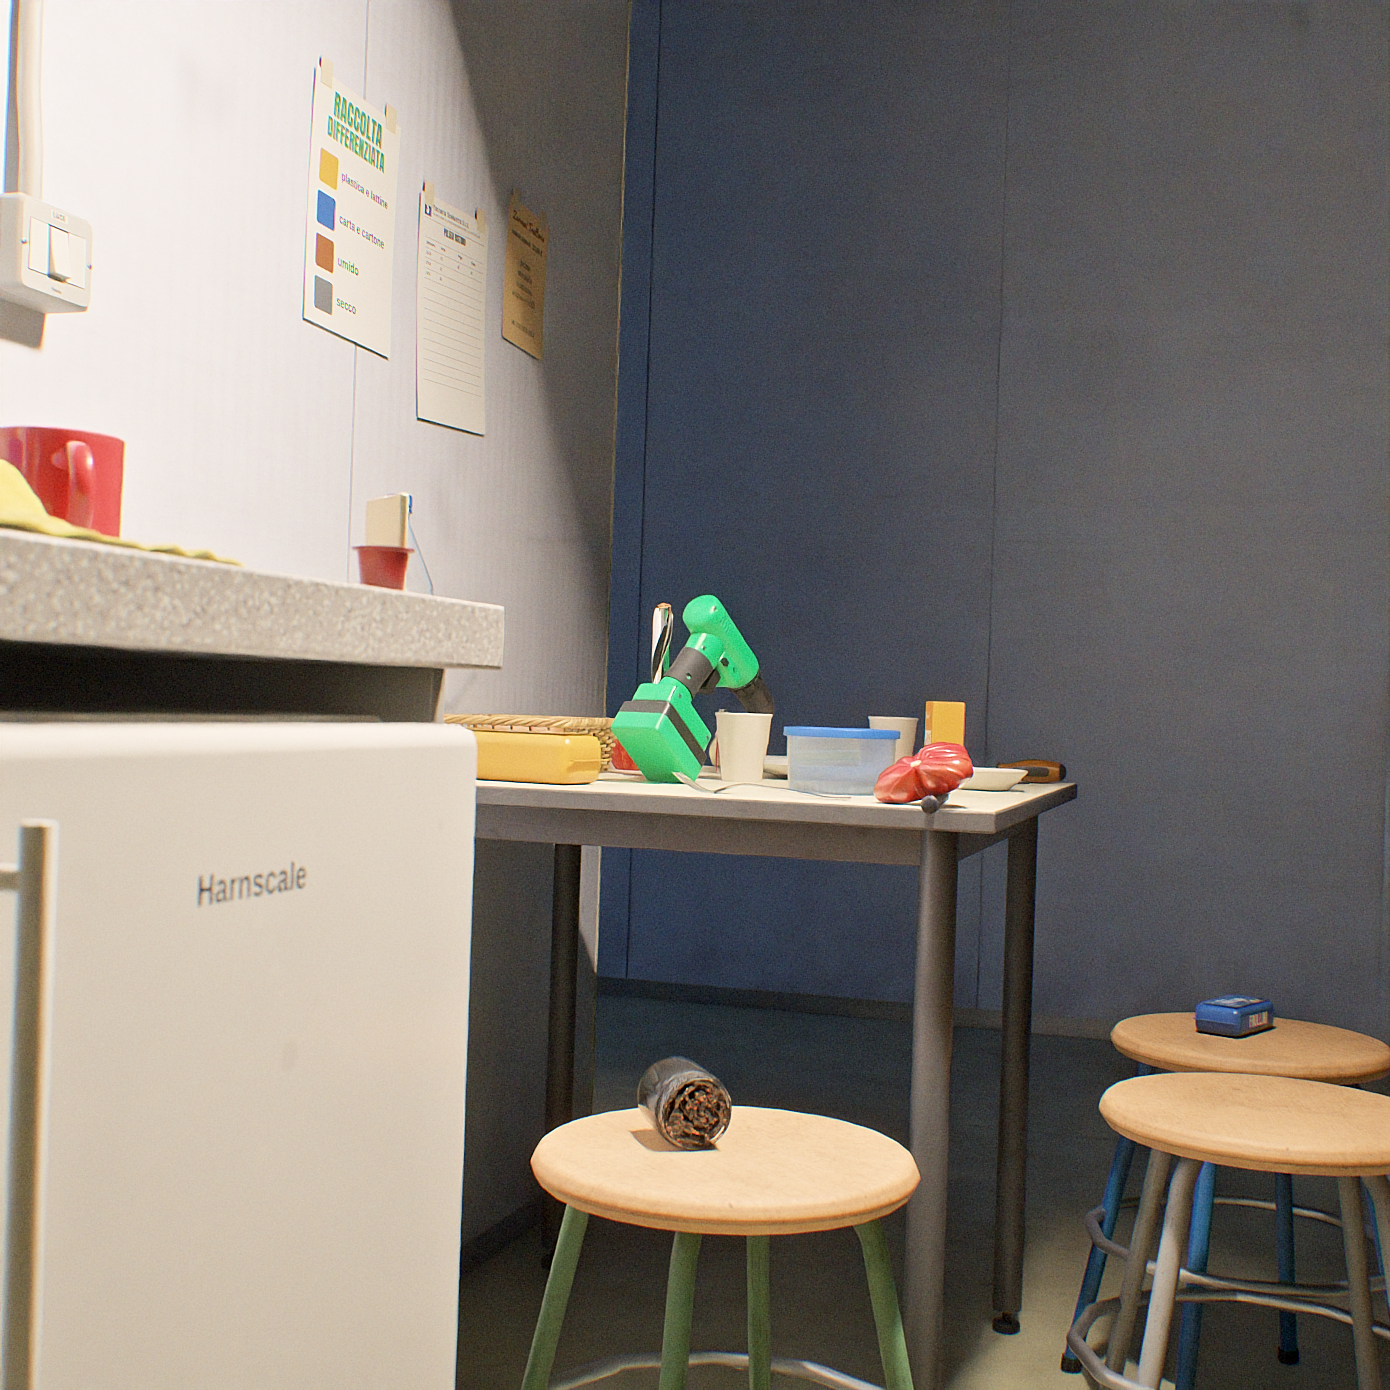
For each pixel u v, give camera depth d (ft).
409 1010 3.055
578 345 9.286
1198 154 14.752
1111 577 14.930
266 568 6.442
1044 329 15.125
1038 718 15.103
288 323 6.531
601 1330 7.618
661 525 16.169
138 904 2.299
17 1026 1.898
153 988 2.337
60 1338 2.175
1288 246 14.524
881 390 15.555
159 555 2.459
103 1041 2.238
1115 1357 6.138
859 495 15.605
